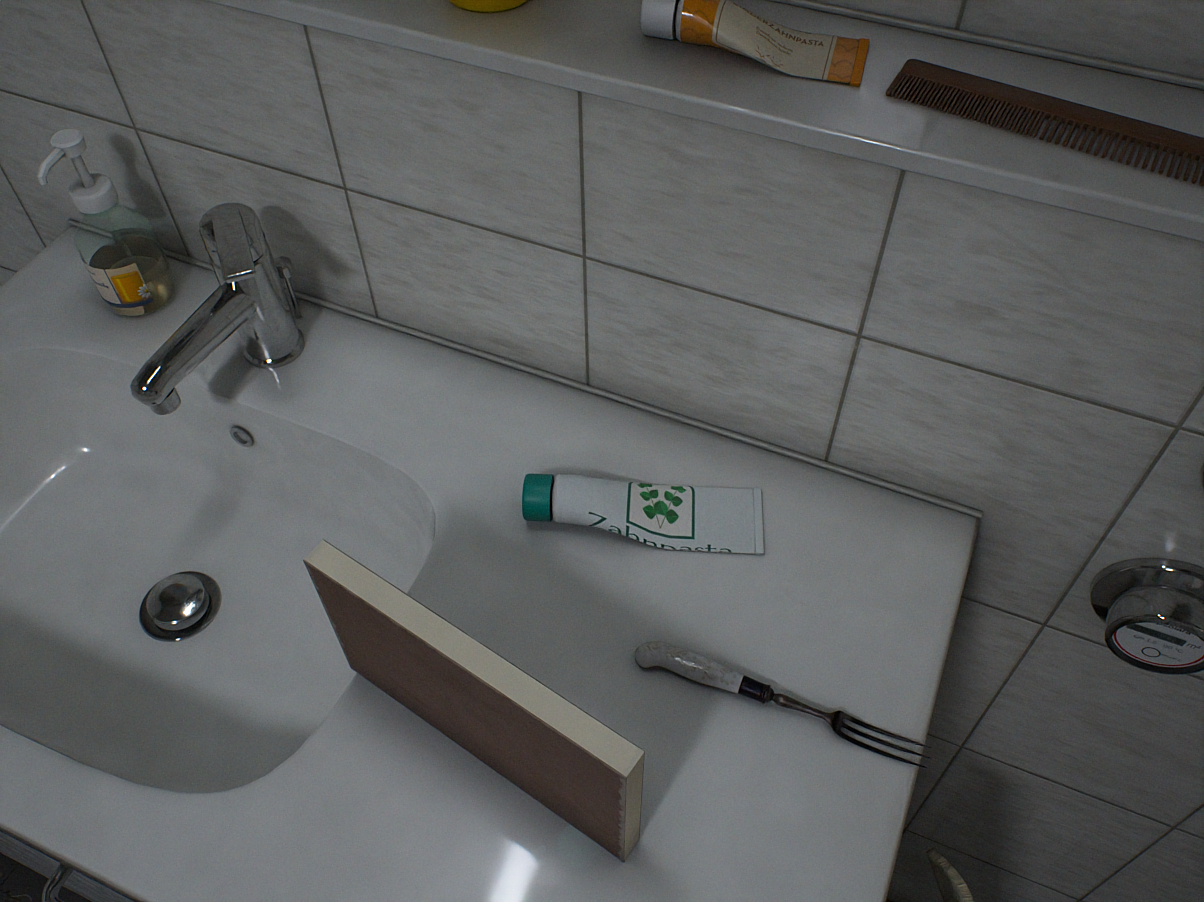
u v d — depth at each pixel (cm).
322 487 87.1
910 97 58.5
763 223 64.3
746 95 59.2
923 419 71.1
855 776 63.6
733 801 62.7
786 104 58.6
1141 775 92.6
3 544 89.1
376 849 61.1
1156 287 56.6
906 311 64.8
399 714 66.4
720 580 72.5
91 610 85.9
